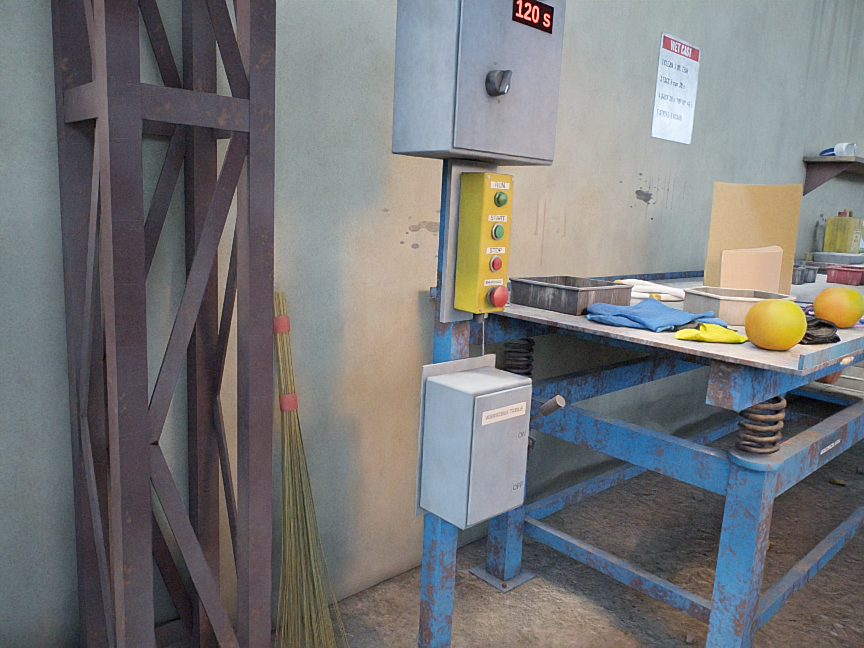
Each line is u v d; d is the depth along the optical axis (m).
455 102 1.075
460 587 1.841
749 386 1.203
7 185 1.098
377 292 1.668
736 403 1.187
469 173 1.190
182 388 1.360
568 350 2.281
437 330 1.306
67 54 1.071
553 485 2.351
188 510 1.413
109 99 0.928
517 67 1.152
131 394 1.014
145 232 1.231
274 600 1.604
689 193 2.685
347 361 1.638
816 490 2.642
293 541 1.442
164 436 1.351
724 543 1.395
